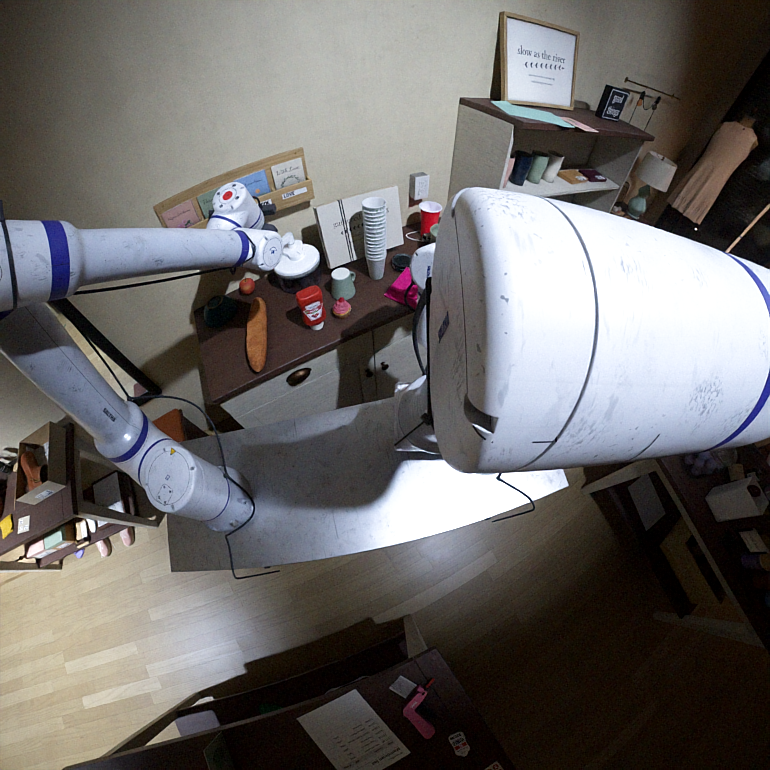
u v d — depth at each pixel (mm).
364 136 905
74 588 1286
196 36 418
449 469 874
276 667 1207
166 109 529
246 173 823
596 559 1421
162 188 708
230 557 748
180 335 1219
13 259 192
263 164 826
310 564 1503
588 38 726
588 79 912
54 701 901
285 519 812
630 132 909
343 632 1323
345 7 492
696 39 784
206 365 1028
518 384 77
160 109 520
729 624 733
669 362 72
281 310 1132
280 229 1090
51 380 366
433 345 164
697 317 69
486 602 1376
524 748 923
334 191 1060
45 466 941
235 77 552
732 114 1196
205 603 1359
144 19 336
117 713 944
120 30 329
